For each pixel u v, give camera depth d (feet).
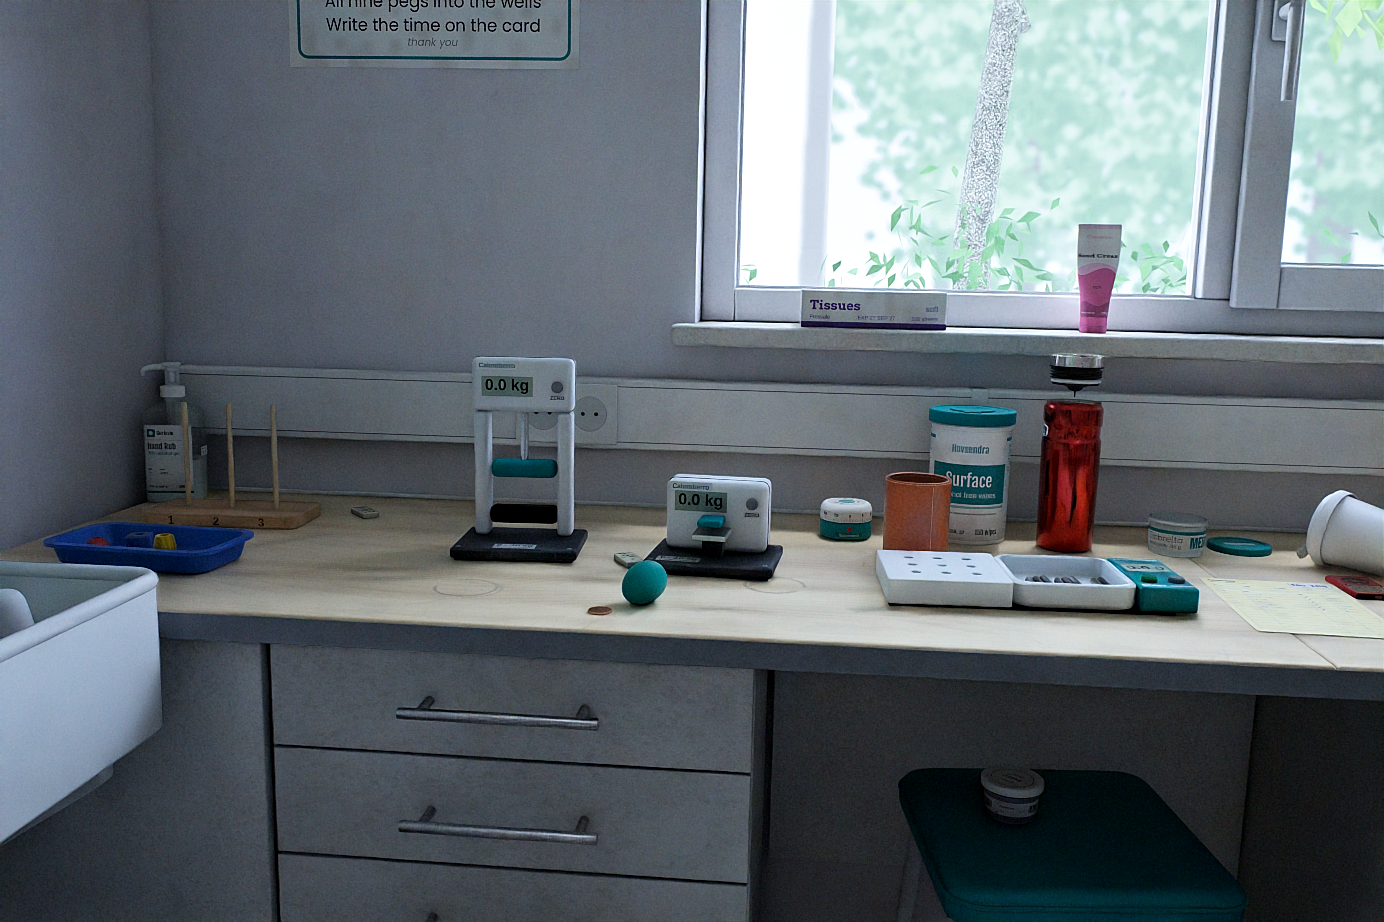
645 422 5.369
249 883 3.989
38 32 4.661
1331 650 3.575
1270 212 5.293
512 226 5.425
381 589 4.034
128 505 5.415
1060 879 3.974
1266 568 4.601
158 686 3.629
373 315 5.554
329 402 5.498
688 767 3.792
